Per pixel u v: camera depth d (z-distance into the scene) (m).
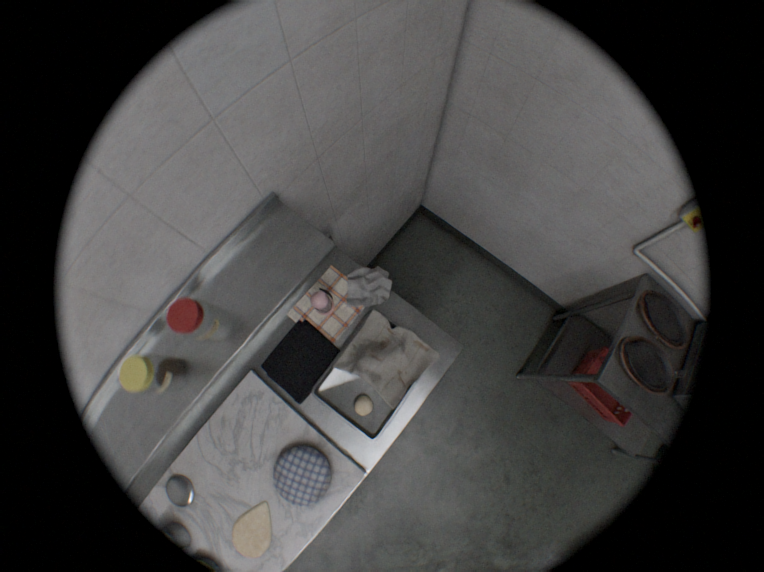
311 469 0.894
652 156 0.827
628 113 0.781
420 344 1.071
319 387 1.057
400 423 1.028
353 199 1.166
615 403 1.615
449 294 2.048
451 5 0.769
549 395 1.864
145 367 0.517
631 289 1.363
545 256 1.659
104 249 0.447
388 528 1.643
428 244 2.151
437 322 1.994
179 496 0.899
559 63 0.817
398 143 1.163
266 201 0.735
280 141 0.649
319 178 0.879
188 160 0.489
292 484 0.877
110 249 0.458
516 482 1.716
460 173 1.596
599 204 1.144
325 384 1.062
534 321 2.000
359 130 0.880
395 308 1.141
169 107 0.395
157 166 0.445
